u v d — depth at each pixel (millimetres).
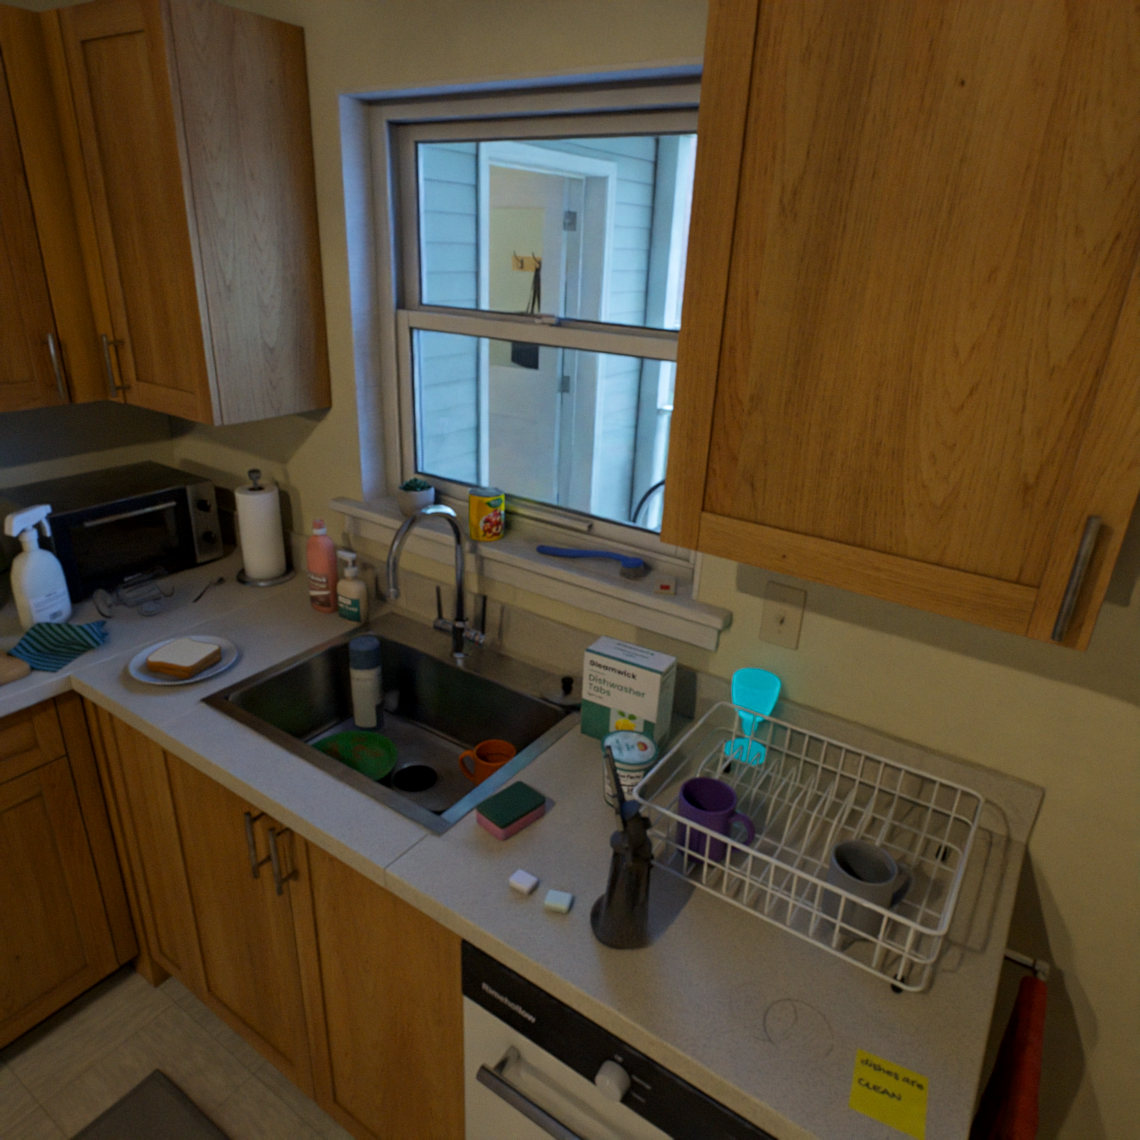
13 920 1653
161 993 1942
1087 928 1234
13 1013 1704
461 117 1547
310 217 1693
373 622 1830
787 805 1294
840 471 940
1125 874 1179
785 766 1392
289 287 1693
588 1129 1052
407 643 1743
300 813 1228
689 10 1163
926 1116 835
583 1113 1047
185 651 1607
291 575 2045
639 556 1593
